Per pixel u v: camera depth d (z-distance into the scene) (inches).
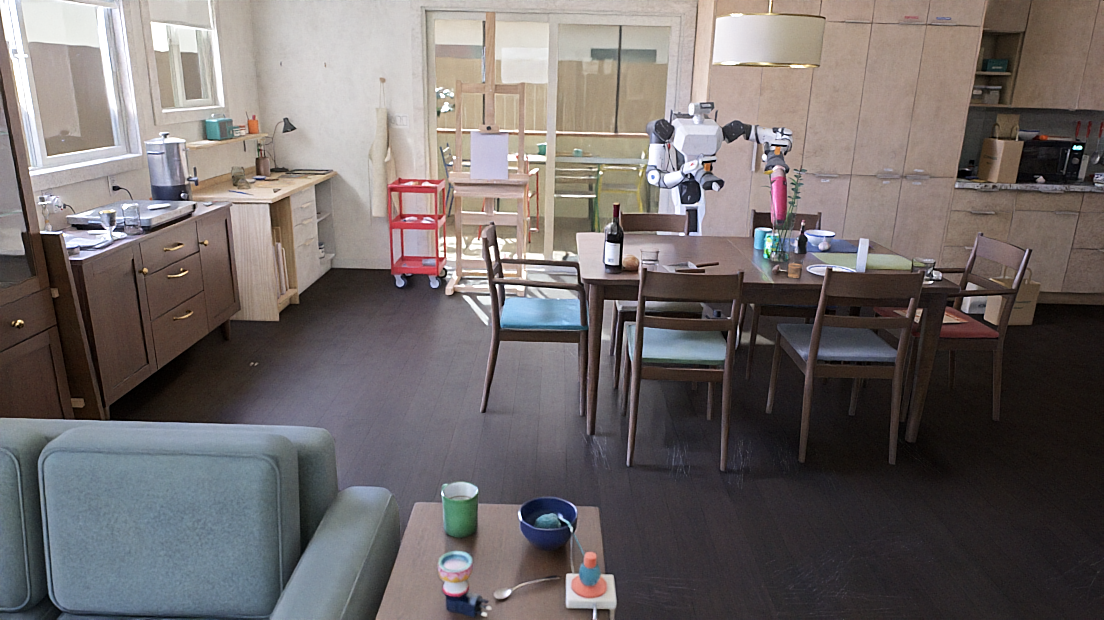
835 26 194.46
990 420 140.45
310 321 187.03
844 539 102.45
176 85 181.84
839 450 127.53
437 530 65.75
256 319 186.49
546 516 63.94
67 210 137.28
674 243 147.67
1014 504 112.01
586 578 56.52
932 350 125.24
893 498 112.97
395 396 144.65
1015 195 207.23
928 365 126.12
